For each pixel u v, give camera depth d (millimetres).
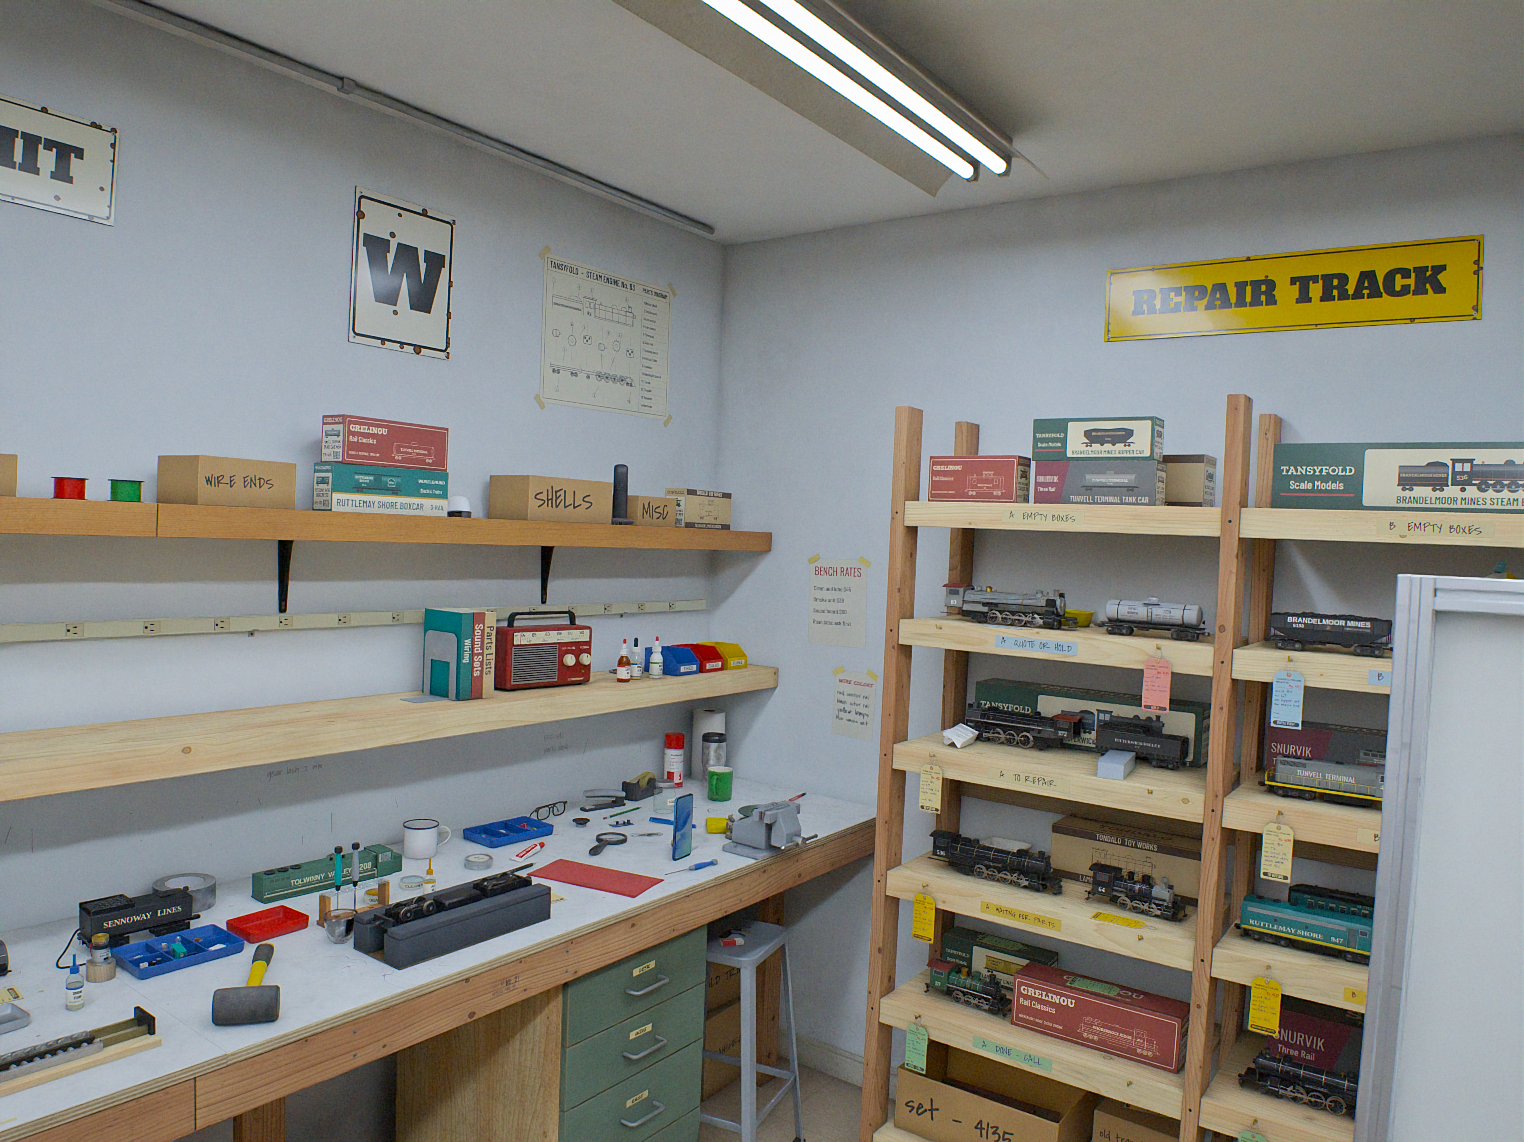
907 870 2827
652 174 2985
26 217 1969
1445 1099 926
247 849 2402
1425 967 940
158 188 2167
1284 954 2300
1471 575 2409
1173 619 2489
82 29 2023
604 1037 2353
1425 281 2460
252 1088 1637
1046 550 3022
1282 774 2345
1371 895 2525
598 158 2870
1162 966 2819
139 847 2204
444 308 2766
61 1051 1510
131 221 2128
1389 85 2162
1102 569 2926
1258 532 2280
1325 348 2595
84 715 2105
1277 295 2657
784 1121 3131
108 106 2075
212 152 2254
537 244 3016
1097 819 2907
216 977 1864
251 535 2119
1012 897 2637
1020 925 2594
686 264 3543
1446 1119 925
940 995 2859
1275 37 1995
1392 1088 928
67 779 1810
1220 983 2731
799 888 3512
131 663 2177
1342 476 2258
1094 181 2870
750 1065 2716
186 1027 1670
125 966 1859
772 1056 3371
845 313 3418
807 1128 3098
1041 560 3030
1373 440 2532
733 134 2657
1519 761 897
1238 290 2712
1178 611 2483
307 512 2216
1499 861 905
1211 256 2756
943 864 2892
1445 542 2070
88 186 2052
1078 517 2516
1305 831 2219
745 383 3653
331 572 2546
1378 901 940
